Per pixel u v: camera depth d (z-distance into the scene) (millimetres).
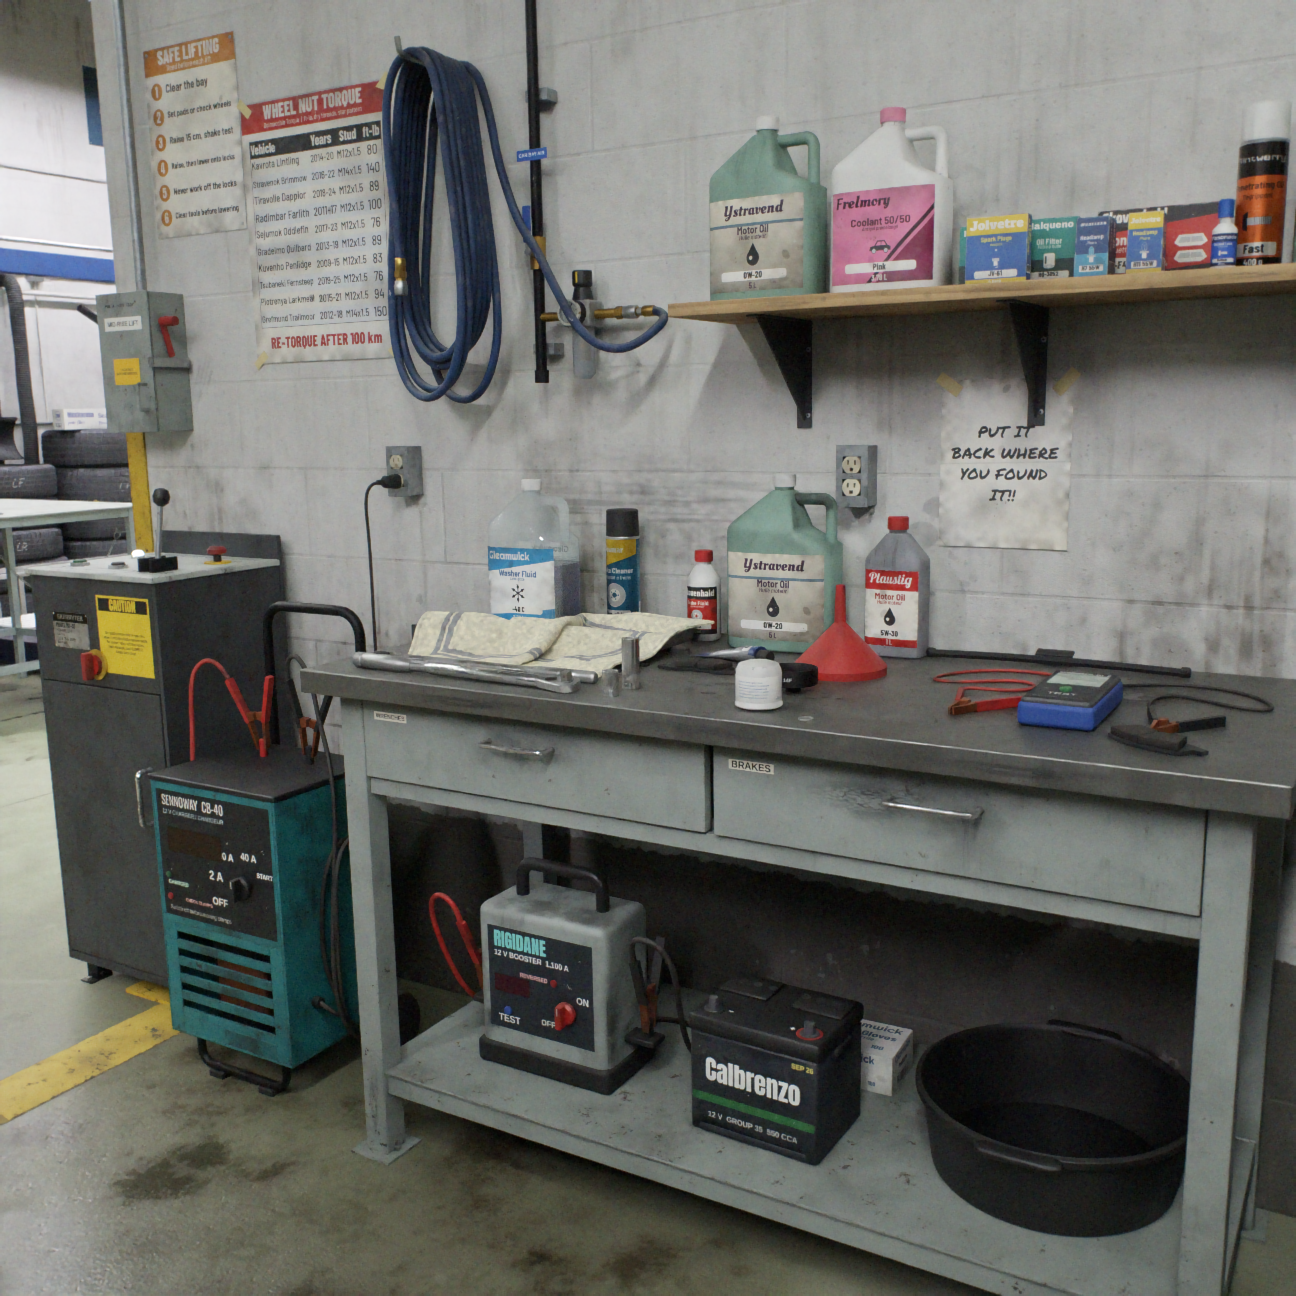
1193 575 2026
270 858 2397
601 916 2209
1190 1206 1597
